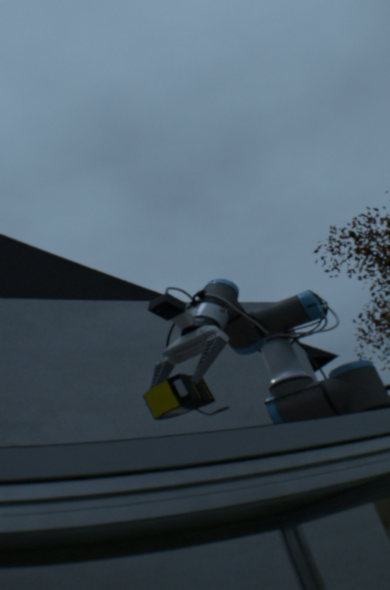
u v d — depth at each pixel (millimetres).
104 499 385
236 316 989
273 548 2330
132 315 3141
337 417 501
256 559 2258
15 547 878
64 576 1916
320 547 2403
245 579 2157
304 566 1170
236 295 1010
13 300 2917
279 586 2169
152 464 403
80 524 354
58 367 2714
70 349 2821
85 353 2836
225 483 430
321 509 1165
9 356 2656
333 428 489
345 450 485
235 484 433
